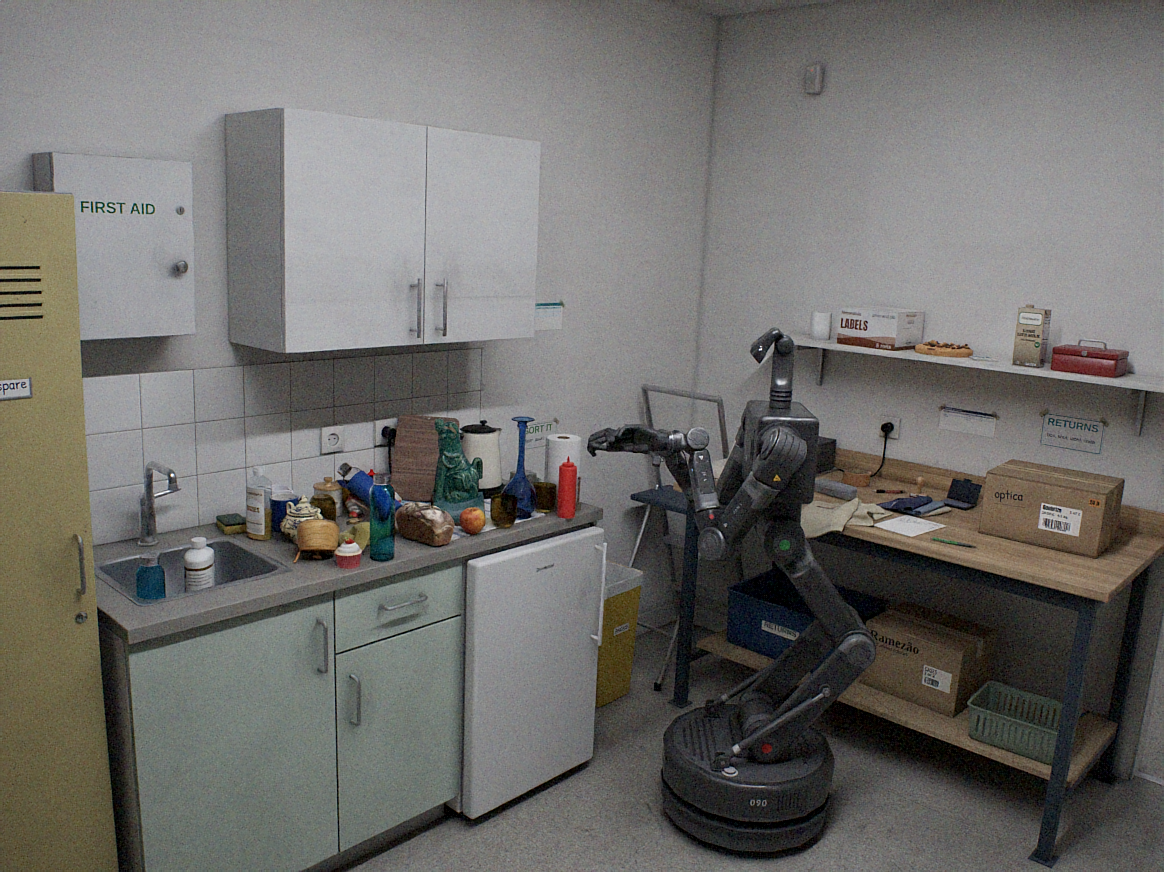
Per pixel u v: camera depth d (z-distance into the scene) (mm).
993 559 2807
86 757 2067
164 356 2575
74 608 1999
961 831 2943
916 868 2756
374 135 2579
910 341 3516
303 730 2408
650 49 3778
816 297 3895
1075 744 3059
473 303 2932
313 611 2372
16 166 2227
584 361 3802
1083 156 3146
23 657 1936
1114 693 3205
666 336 4155
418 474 3082
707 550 2656
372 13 2855
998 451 3461
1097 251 3153
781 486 2539
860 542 3106
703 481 2713
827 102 3758
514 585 2803
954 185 3457
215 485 2738
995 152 3343
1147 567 3093
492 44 3205
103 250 2277
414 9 2960
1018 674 3498
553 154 3494
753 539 4242
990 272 3406
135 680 2060
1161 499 3094
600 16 3548
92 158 2221
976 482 3510
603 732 3478
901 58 3532
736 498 2609
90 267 2261
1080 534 2865
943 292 3533
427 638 2663
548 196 3512
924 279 3577
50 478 1921
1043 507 2926
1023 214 3304
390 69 2936
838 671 2753
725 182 4127
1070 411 3273
